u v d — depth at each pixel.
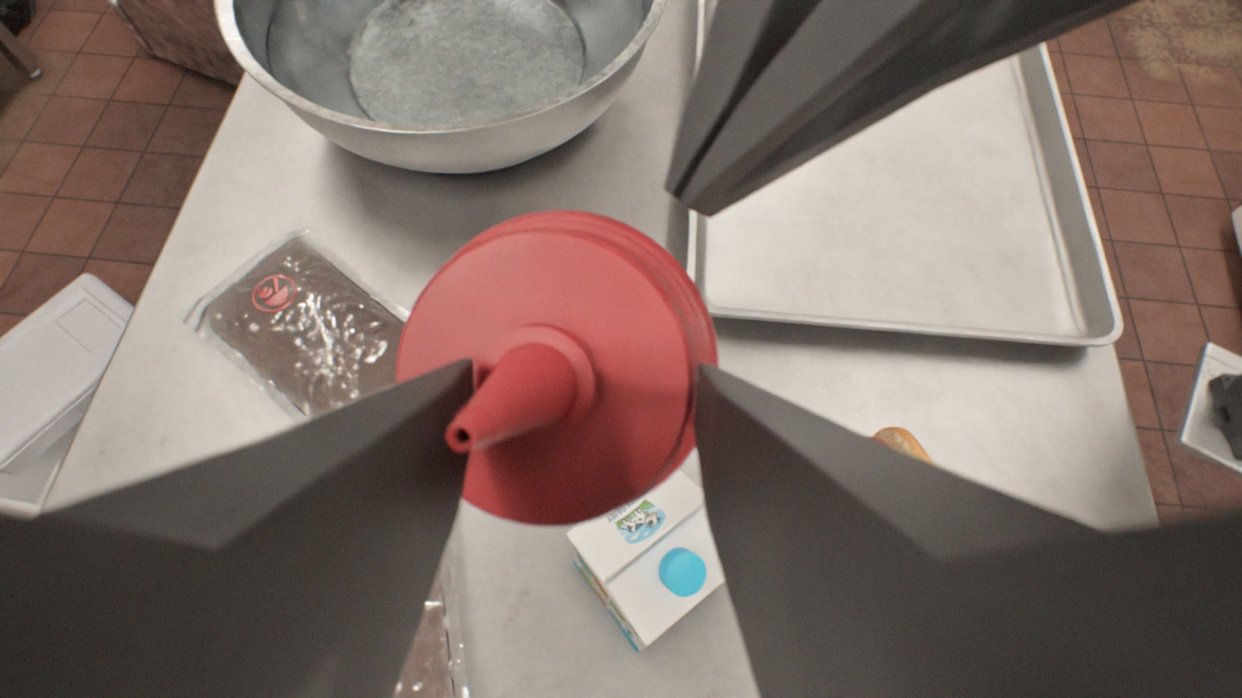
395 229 0.489
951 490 0.054
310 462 0.056
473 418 0.067
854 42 0.081
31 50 1.789
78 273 1.490
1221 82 1.787
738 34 0.090
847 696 0.054
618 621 0.353
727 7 0.090
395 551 0.068
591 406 0.096
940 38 0.099
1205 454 0.414
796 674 0.063
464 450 0.065
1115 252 1.545
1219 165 1.662
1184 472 1.320
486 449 0.102
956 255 0.483
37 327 1.262
